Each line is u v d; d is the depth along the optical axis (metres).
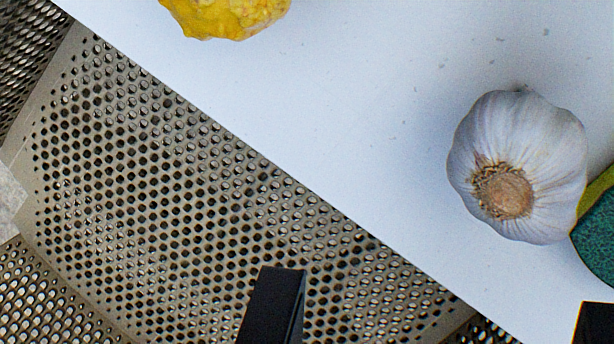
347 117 0.411
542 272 0.392
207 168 0.813
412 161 0.404
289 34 0.410
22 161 0.905
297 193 0.788
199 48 0.434
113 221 0.882
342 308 0.798
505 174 0.308
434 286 0.747
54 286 0.928
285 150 0.432
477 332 0.730
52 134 0.876
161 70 0.447
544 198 0.306
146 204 0.857
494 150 0.310
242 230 0.828
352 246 0.772
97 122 0.935
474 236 0.402
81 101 0.847
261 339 0.074
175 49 0.440
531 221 0.310
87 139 0.906
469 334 0.728
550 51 0.358
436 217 0.407
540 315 0.399
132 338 0.924
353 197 0.424
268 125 0.431
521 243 0.392
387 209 0.417
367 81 0.401
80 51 0.827
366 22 0.392
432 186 0.403
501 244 0.397
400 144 0.404
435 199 0.405
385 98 0.399
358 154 0.415
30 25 0.767
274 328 0.075
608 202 0.343
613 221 0.342
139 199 0.868
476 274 0.407
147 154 0.836
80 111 0.852
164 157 0.838
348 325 0.801
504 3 0.361
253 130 0.436
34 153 0.894
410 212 0.413
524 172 0.304
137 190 0.856
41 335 0.894
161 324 0.900
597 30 0.346
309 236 1.317
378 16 0.388
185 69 0.441
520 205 0.310
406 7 0.381
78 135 0.872
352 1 0.391
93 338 0.911
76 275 0.927
